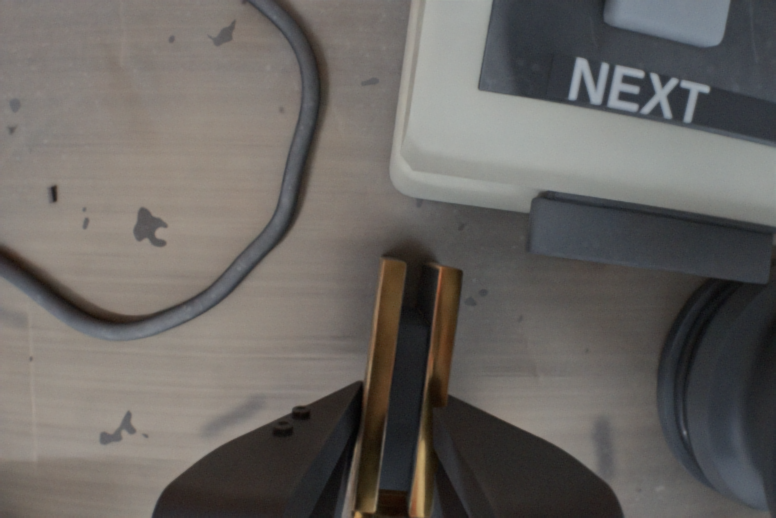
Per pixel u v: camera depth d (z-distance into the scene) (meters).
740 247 0.105
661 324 0.156
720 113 0.067
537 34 0.063
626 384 0.155
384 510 0.117
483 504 0.068
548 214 0.102
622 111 0.067
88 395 0.142
